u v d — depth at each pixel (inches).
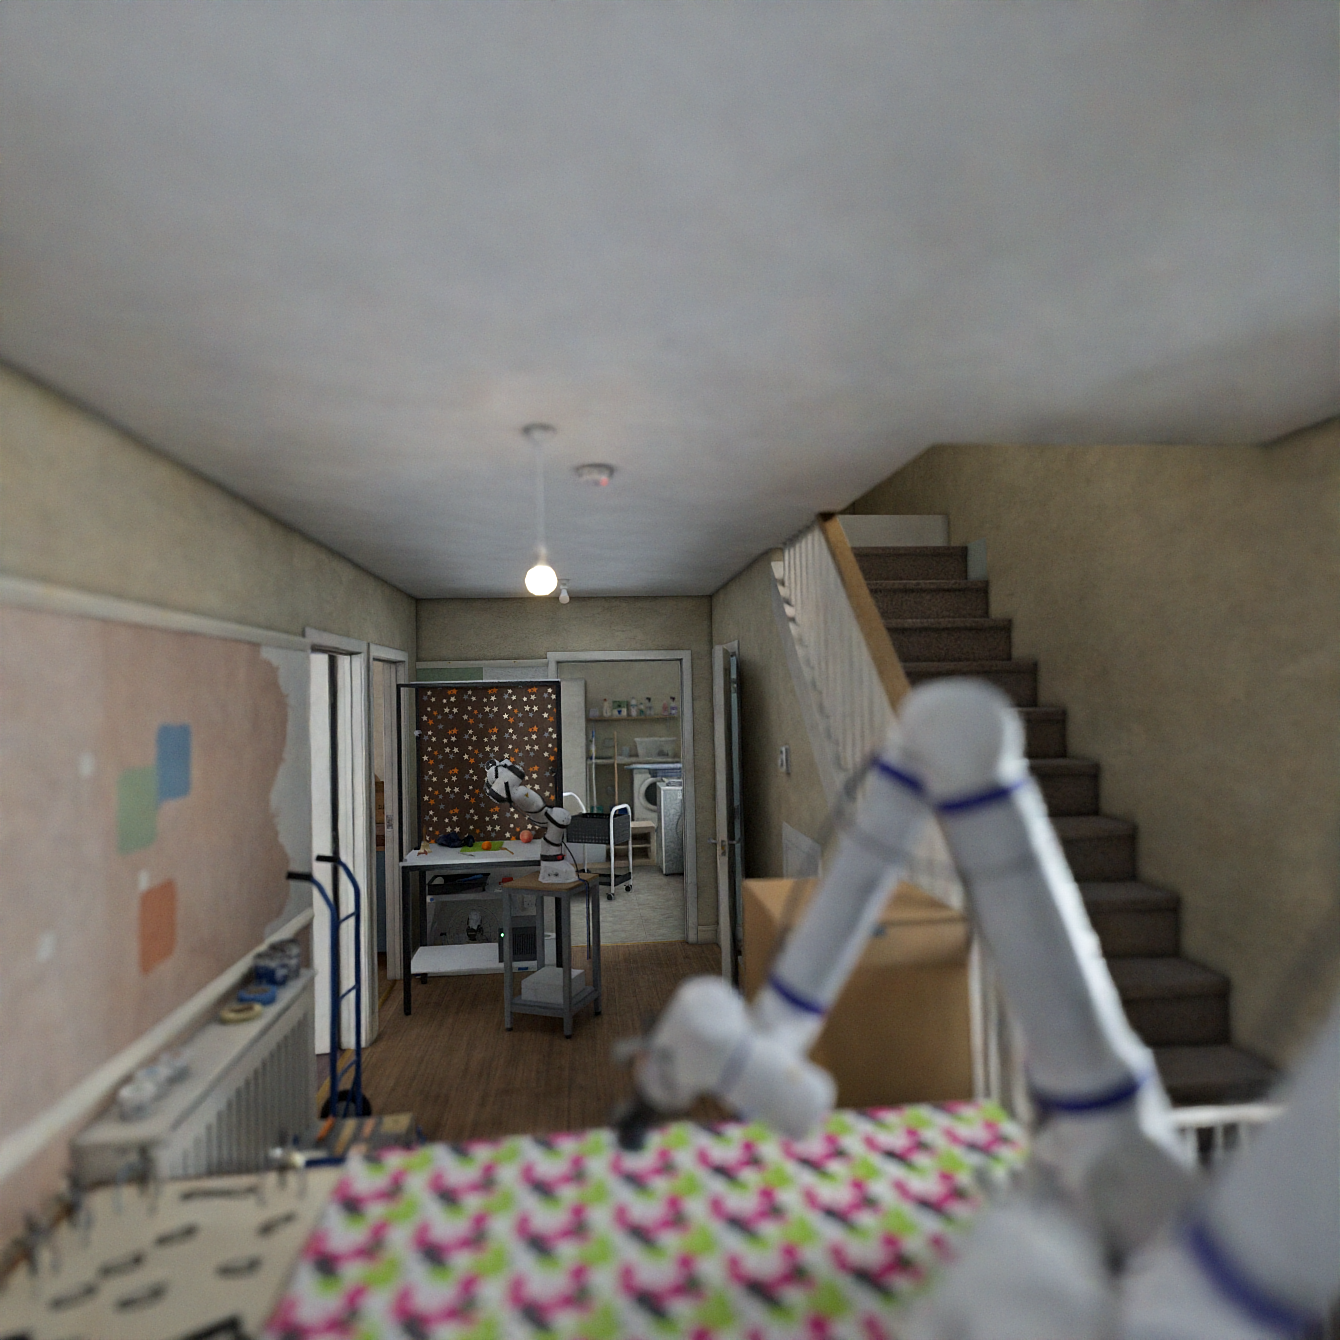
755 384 78.58
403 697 222.52
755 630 186.68
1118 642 131.39
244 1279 62.26
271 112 40.85
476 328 65.29
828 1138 68.31
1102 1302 24.38
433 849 211.30
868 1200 59.91
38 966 71.70
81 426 80.35
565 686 454.18
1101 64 38.94
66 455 77.90
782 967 54.94
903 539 190.25
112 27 35.51
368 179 46.28
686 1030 48.20
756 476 112.30
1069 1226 51.14
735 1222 57.78
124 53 36.94
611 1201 60.49
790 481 115.41
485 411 84.31
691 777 246.71
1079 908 117.07
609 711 473.13
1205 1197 27.34
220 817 108.01
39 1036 71.64
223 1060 91.58
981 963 47.08
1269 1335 25.24
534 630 243.91
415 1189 62.53
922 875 100.11
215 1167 88.95
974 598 173.05
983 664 153.57
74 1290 61.07
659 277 57.94
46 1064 72.49
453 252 54.07
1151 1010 109.23
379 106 40.61
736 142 43.88
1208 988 109.25
